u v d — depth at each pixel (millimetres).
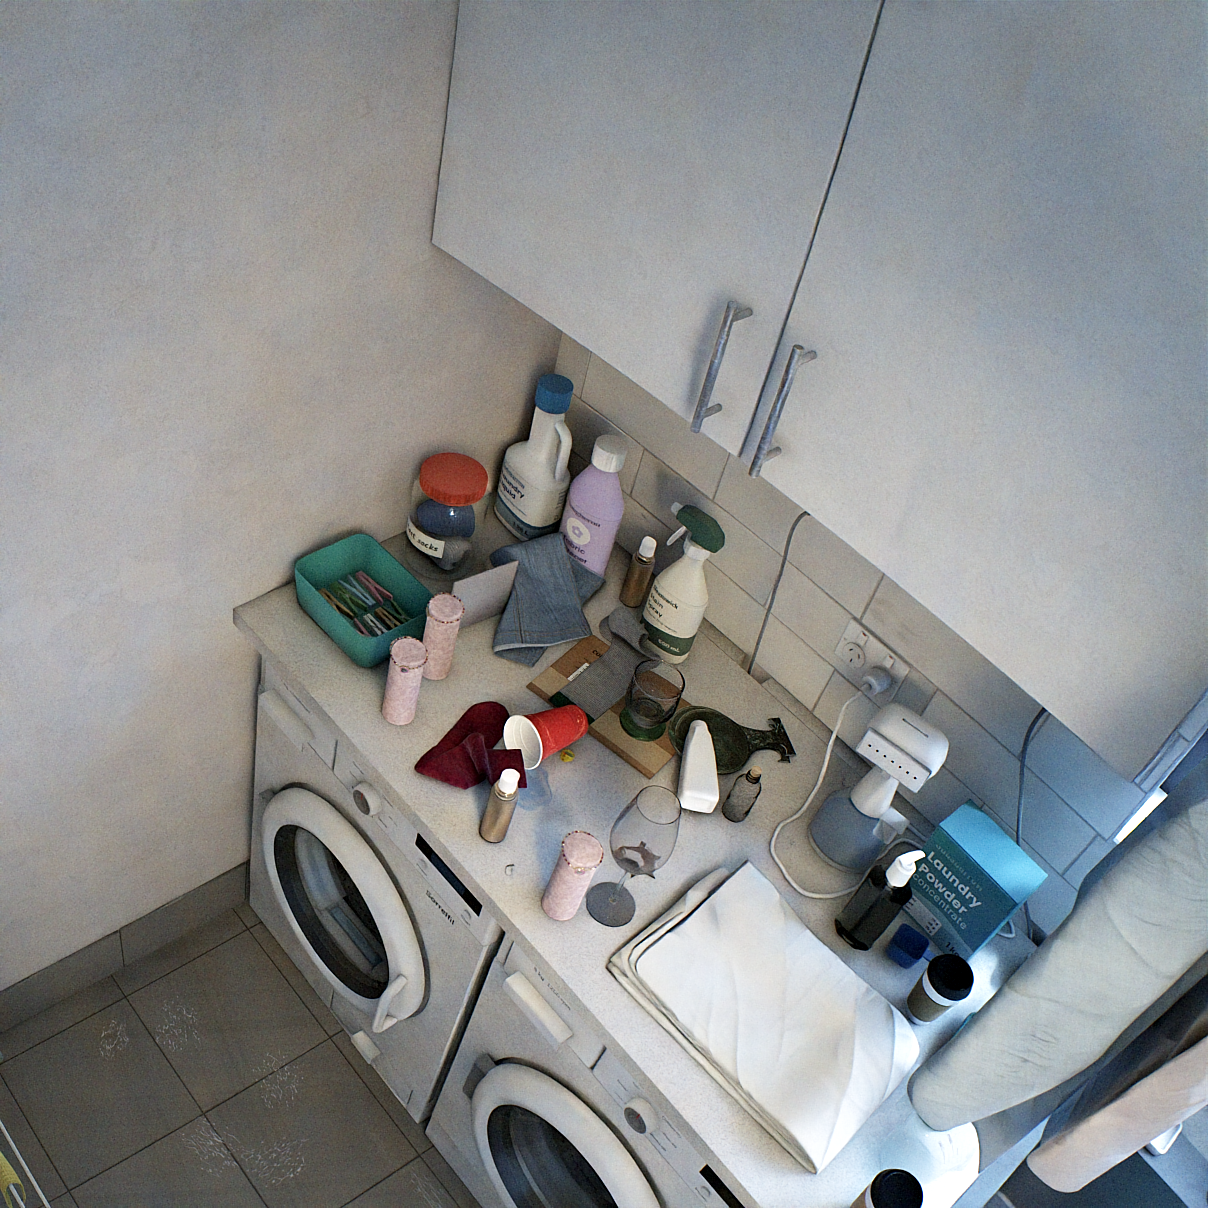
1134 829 1258
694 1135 1361
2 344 1359
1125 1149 876
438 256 1658
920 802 1653
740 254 1187
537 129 1356
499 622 1877
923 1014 1409
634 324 1367
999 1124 1079
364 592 1929
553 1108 1656
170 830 2268
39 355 1399
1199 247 763
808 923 1543
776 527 1707
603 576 1940
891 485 1142
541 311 1496
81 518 1616
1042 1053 949
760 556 1759
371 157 1470
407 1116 2297
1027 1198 1481
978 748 1522
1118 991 860
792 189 1093
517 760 1715
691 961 1486
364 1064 2372
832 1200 1288
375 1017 1970
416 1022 2066
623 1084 1532
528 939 1536
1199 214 751
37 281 1328
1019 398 971
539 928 1546
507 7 1301
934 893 1487
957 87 889
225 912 2604
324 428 1769
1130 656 963
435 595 1760
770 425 1202
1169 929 801
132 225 1347
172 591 1821
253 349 1585
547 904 1548
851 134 1006
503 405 1979
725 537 1808
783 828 1647
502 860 1616
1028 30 807
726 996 1455
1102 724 1015
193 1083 2343
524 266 1486
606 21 1191
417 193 1555
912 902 1530
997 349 971
